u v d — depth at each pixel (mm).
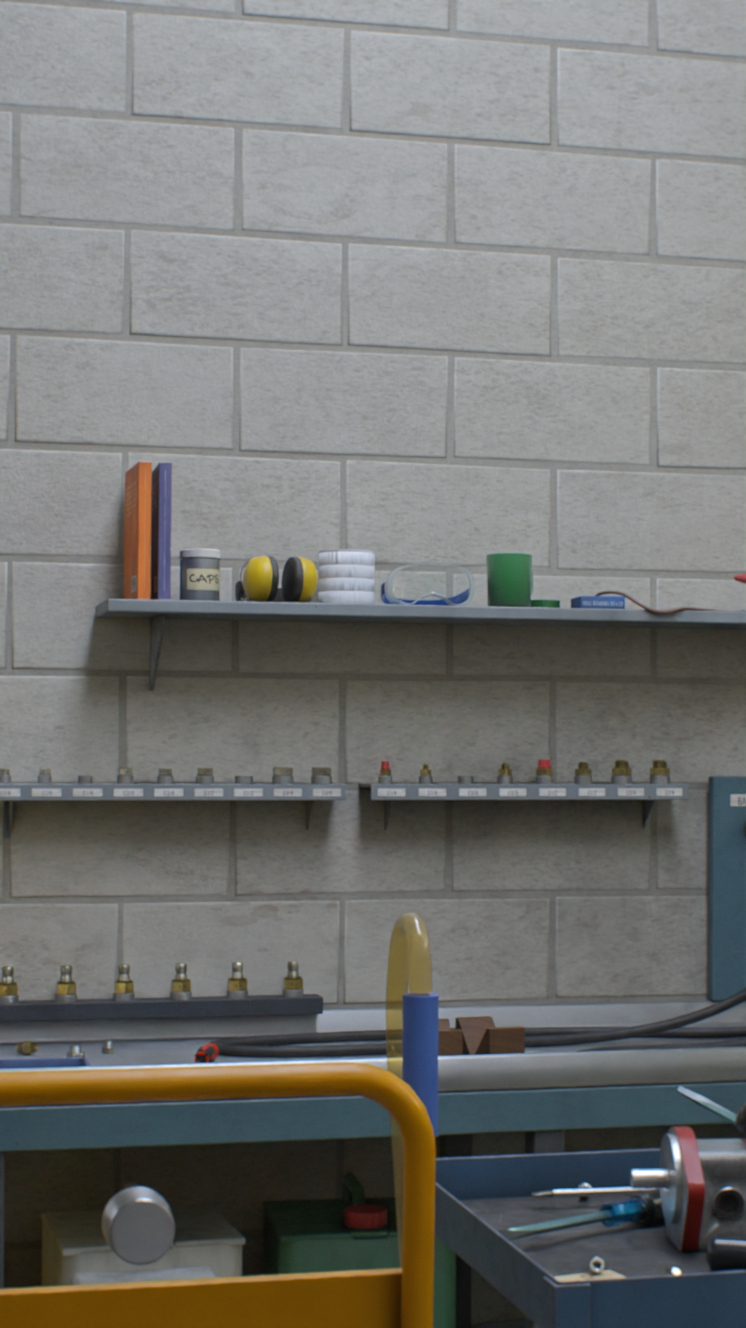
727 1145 1950
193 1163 3720
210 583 3625
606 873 3918
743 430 4010
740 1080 3322
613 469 3949
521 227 3922
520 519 3902
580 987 3898
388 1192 3799
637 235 3975
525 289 3919
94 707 3708
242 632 3773
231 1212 3733
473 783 3836
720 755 3978
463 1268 3746
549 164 3939
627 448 3956
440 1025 3353
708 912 3937
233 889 3755
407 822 3833
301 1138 3155
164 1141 3107
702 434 3990
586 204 3954
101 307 3735
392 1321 1670
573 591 3922
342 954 3797
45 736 3686
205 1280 1643
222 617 3679
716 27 4027
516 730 3886
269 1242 3452
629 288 3968
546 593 3909
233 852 3758
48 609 3695
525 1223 2030
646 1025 3656
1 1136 3053
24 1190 3651
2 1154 3058
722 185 4019
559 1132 3254
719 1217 1913
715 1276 1674
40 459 3701
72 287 3725
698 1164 1905
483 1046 3278
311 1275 1660
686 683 3968
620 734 3933
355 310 3842
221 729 3759
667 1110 3291
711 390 3998
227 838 3755
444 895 3845
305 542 3807
